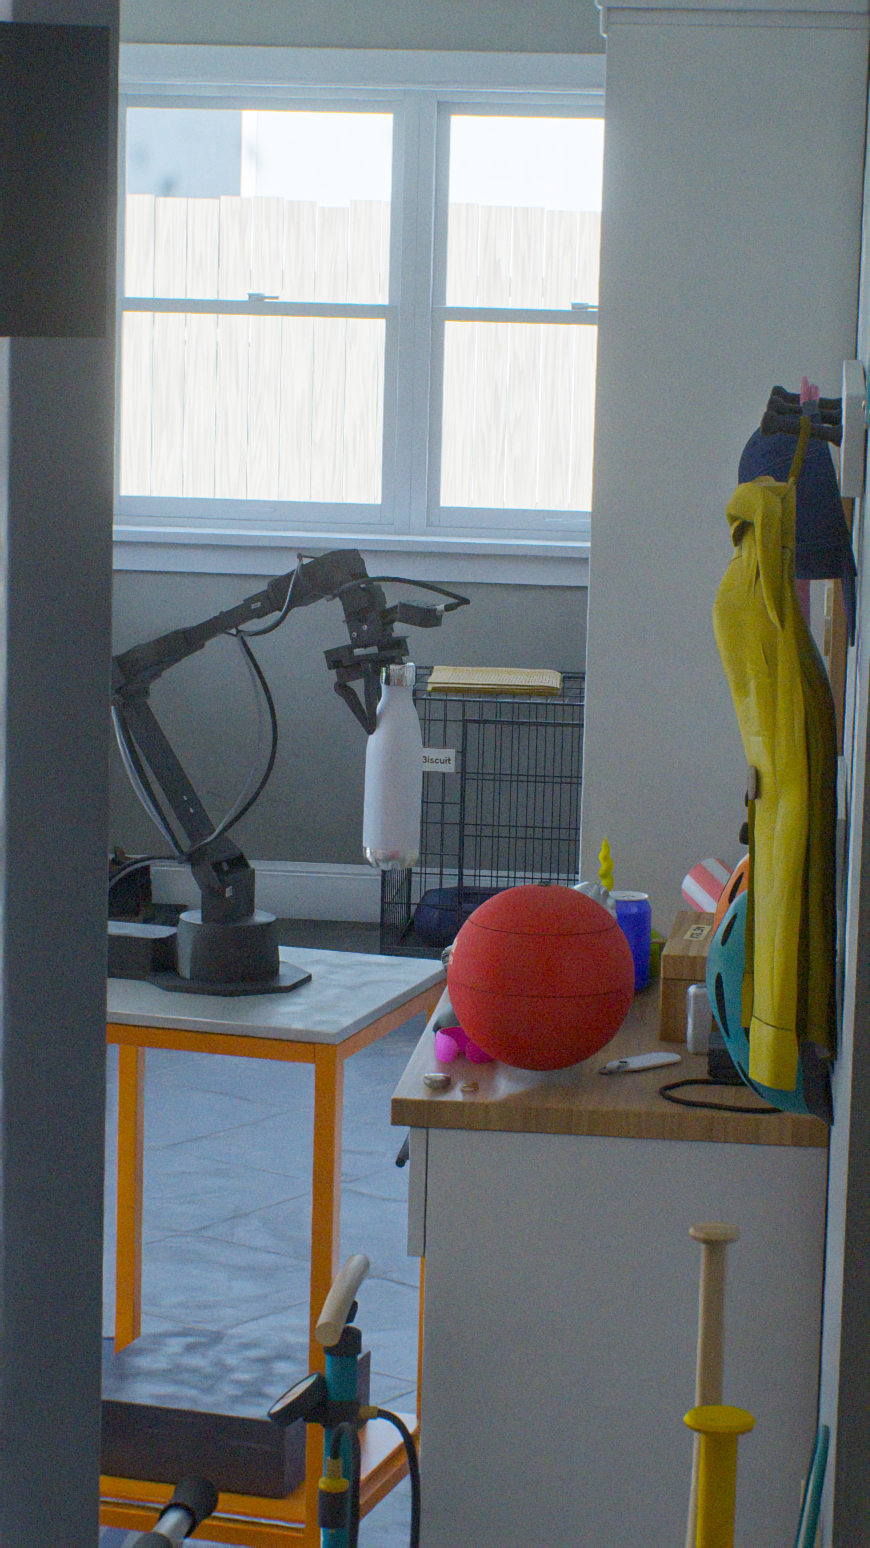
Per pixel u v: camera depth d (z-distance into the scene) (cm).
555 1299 418.9
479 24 905.6
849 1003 290.8
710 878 485.1
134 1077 516.5
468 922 423.5
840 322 490.9
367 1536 509.0
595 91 905.0
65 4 114.5
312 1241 463.5
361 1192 684.0
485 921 420.4
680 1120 414.1
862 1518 266.6
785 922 333.7
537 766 930.2
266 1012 468.8
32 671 117.1
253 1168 698.8
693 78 488.3
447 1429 422.3
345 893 938.2
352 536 925.7
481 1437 422.0
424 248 923.1
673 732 500.9
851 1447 265.9
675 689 500.1
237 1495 478.3
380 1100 753.9
